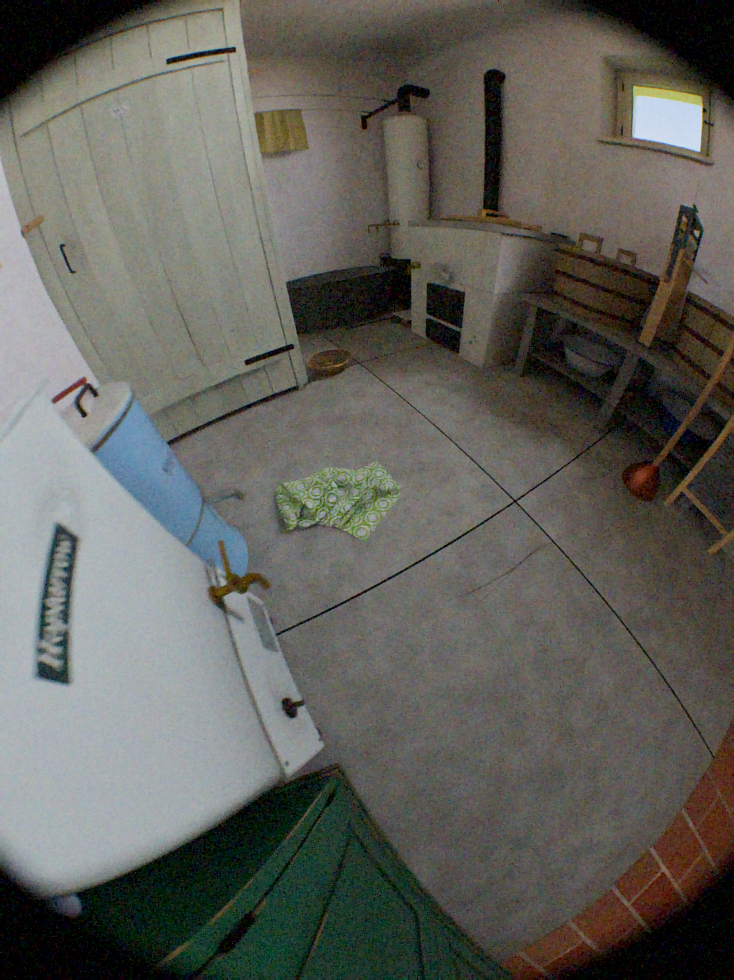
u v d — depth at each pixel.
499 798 0.368
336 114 1.011
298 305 1.803
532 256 1.027
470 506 0.901
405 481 0.988
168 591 0.282
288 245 1.753
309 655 0.644
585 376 1.156
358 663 0.627
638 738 0.363
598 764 0.358
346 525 0.887
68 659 0.103
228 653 0.345
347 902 0.103
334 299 1.823
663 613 0.561
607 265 0.690
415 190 1.475
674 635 0.507
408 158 1.259
